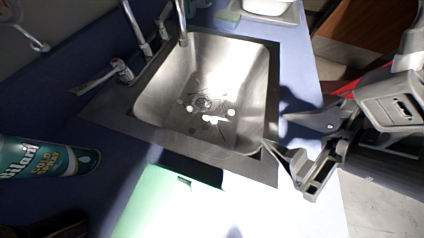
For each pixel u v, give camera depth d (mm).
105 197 184
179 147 218
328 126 179
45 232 124
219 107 461
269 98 274
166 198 144
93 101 264
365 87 86
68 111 240
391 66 86
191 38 423
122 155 213
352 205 238
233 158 211
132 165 206
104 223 169
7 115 170
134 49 351
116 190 188
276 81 300
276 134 233
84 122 243
